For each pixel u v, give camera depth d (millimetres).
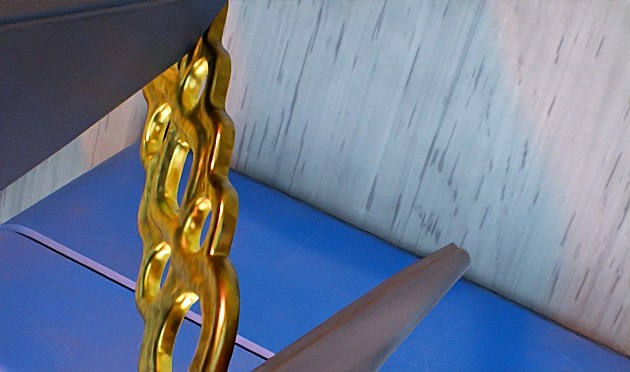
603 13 295
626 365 323
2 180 187
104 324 305
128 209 335
